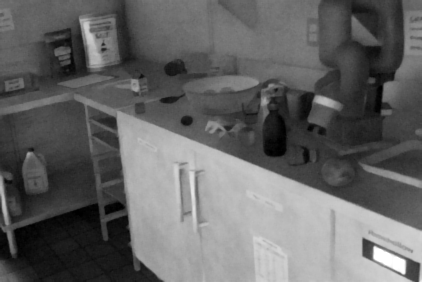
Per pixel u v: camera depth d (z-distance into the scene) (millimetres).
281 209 1441
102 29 3184
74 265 2736
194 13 2766
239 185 1595
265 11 2282
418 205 1150
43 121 3419
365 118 1482
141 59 3424
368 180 1299
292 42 2179
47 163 3497
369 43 1848
